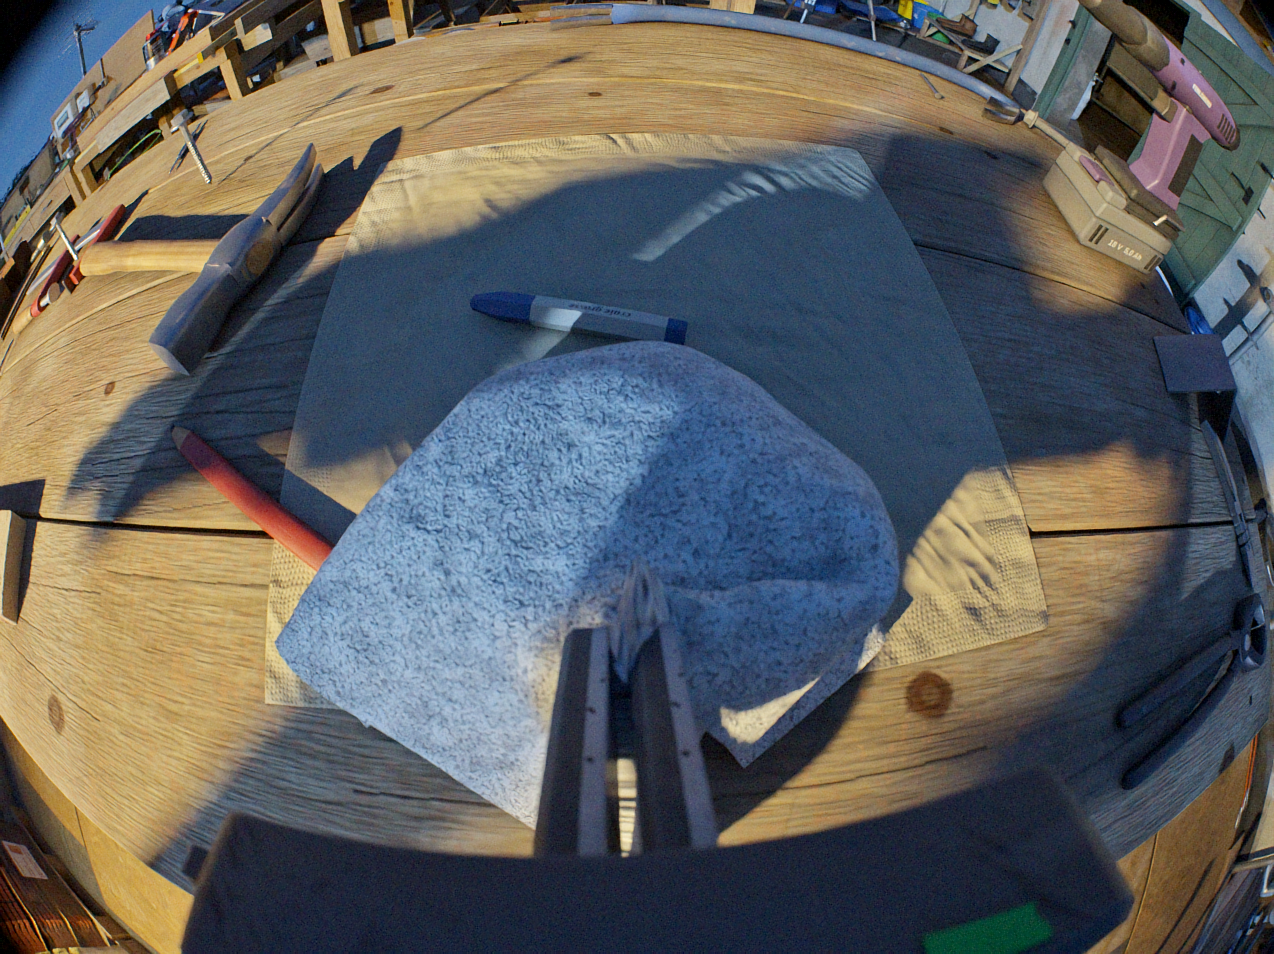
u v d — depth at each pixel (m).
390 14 1.295
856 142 0.303
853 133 0.308
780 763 0.162
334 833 0.141
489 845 0.146
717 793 0.158
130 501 0.178
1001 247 0.274
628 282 0.232
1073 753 0.162
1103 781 0.156
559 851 0.051
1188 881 0.669
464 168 0.264
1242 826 0.687
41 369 0.207
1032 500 0.205
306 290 0.227
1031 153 0.351
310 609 0.135
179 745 0.142
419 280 0.228
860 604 0.111
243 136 0.305
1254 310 1.020
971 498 0.202
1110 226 0.268
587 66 0.327
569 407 0.139
